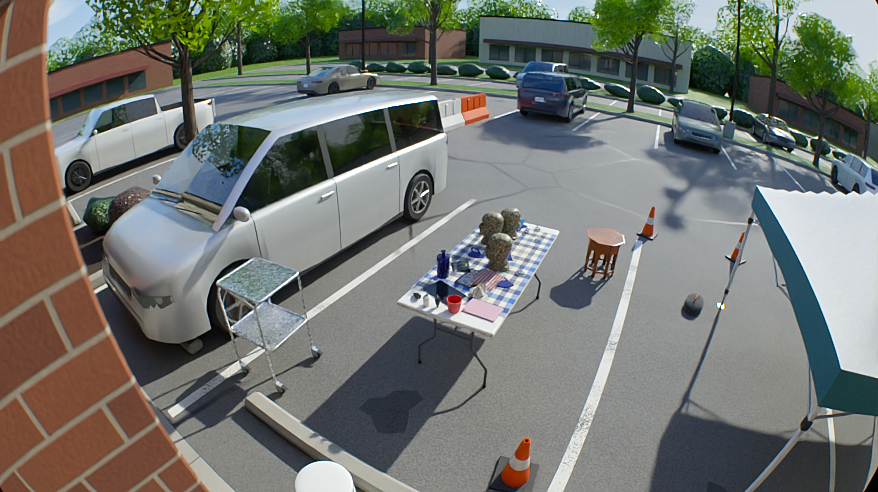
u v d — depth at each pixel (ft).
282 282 9.505
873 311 3.653
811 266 6.015
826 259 5.912
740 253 12.146
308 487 5.682
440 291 10.227
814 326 4.911
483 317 9.287
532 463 8.122
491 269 11.171
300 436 8.319
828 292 5.043
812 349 4.725
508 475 7.580
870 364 3.108
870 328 3.496
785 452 4.317
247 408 9.168
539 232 13.337
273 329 10.111
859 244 5.368
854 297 4.382
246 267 10.052
